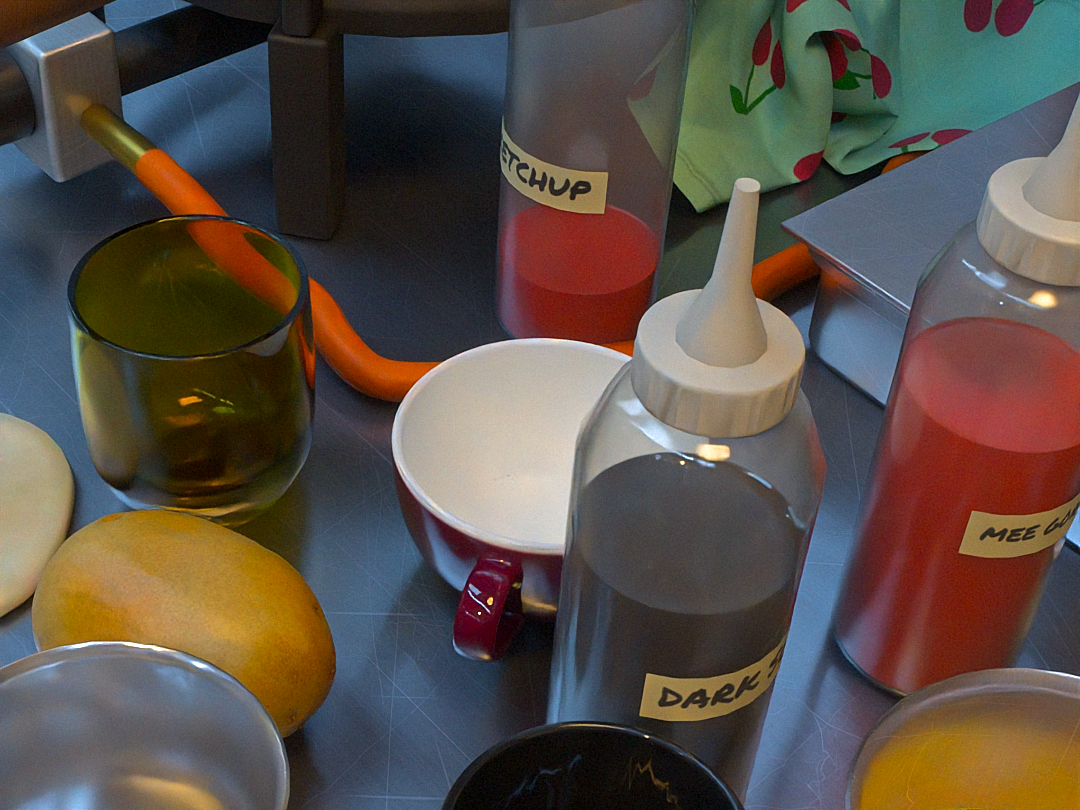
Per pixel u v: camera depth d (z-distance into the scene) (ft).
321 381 2.219
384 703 1.886
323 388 2.210
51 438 2.114
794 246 2.315
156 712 1.564
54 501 2.046
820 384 2.211
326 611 1.971
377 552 2.028
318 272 2.362
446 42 2.739
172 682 1.530
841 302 2.139
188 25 2.462
